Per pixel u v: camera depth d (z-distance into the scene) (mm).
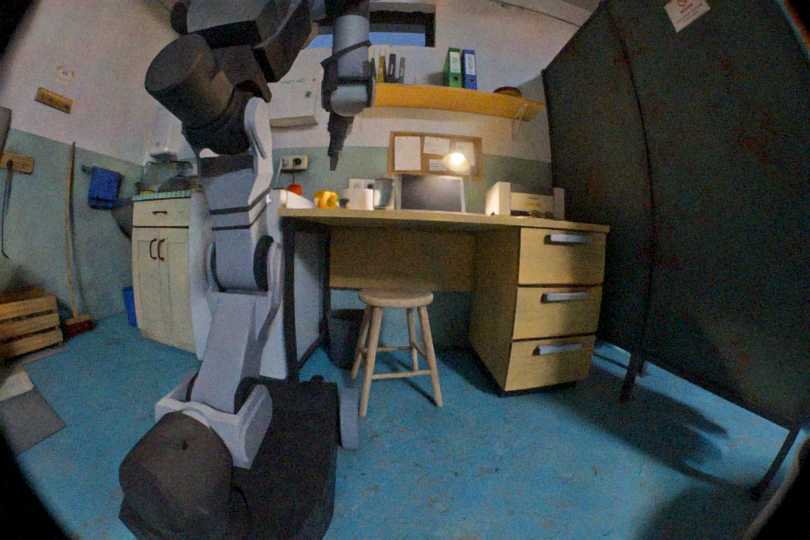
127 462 131
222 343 467
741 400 264
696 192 554
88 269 954
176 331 1026
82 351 612
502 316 1047
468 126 1550
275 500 300
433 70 1536
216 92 301
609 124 990
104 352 718
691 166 563
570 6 1571
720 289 449
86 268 935
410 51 1527
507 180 1564
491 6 1543
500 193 1161
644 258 809
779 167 211
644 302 788
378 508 443
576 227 918
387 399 987
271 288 578
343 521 388
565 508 379
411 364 1342
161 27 1121
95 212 1010
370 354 895
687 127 548
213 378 408
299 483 359
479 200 1559
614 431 630
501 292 1080
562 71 1315
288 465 402
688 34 395
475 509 436
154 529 110
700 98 455
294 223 928
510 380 928
